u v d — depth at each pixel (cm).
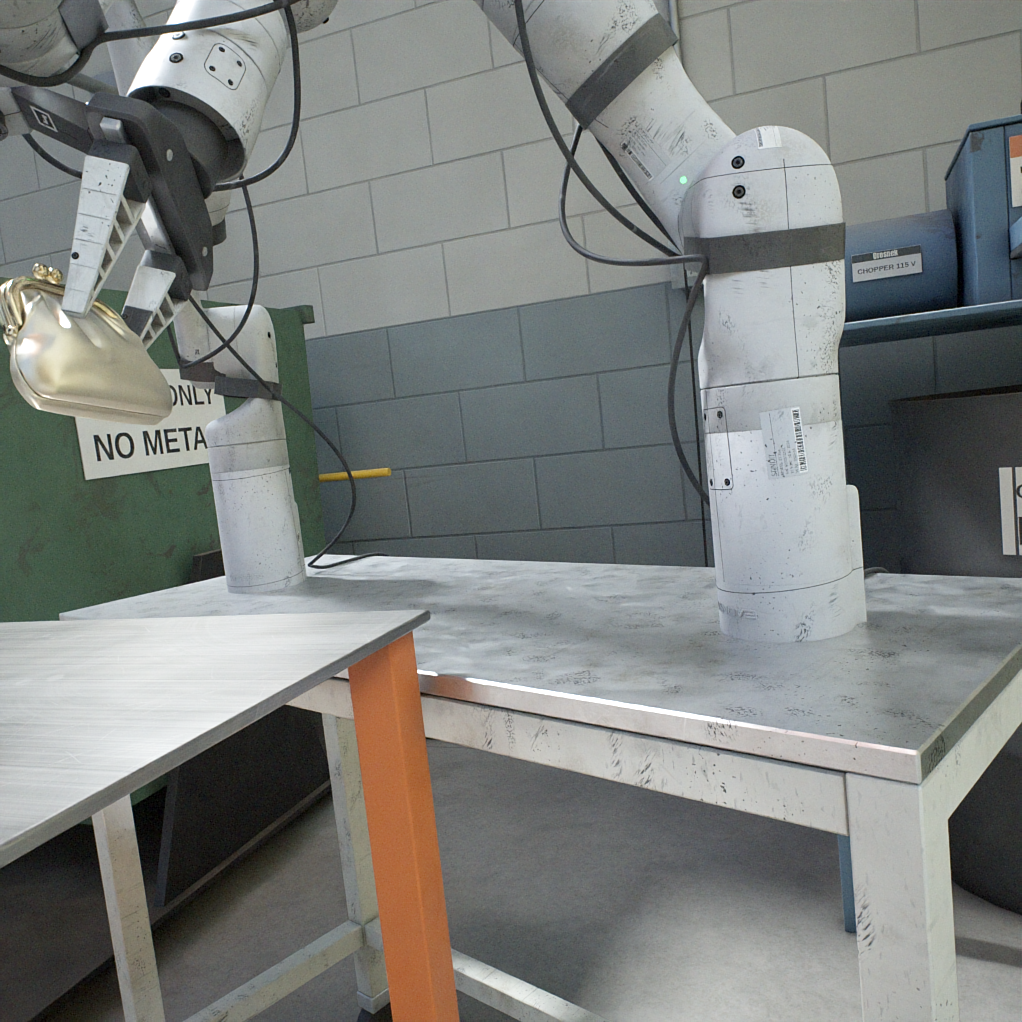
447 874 188.5
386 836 60.3
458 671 61.4
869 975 43.4
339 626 59.5
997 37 195.5
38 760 38.9
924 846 40.7
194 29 52.4
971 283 156.1
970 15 196.7
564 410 241.9
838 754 42.7
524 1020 112.9
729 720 46.6
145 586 174.9
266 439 103.8
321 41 252.0
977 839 157.6
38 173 294.1
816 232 56.3
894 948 42.3
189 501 187.9
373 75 247.9
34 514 152.3
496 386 247.9
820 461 58.4
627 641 64.3
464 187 243.1
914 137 203.8
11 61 46.1
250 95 54.0
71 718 44.9
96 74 280.5
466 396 251.5
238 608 95.2
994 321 163.2
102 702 47.2
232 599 101.4
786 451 58.0
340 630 58.2
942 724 43.1
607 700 51.9
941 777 42.5
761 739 45.3
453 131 242.0
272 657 52.9
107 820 105.8
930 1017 41.7
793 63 210.4
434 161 245.1
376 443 263.7
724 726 46.7
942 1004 42.3
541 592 85.6
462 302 248.0
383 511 266.0
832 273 57.4
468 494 255.5
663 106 61.3
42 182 294.0
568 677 57.2
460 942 163.3
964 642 55.5
